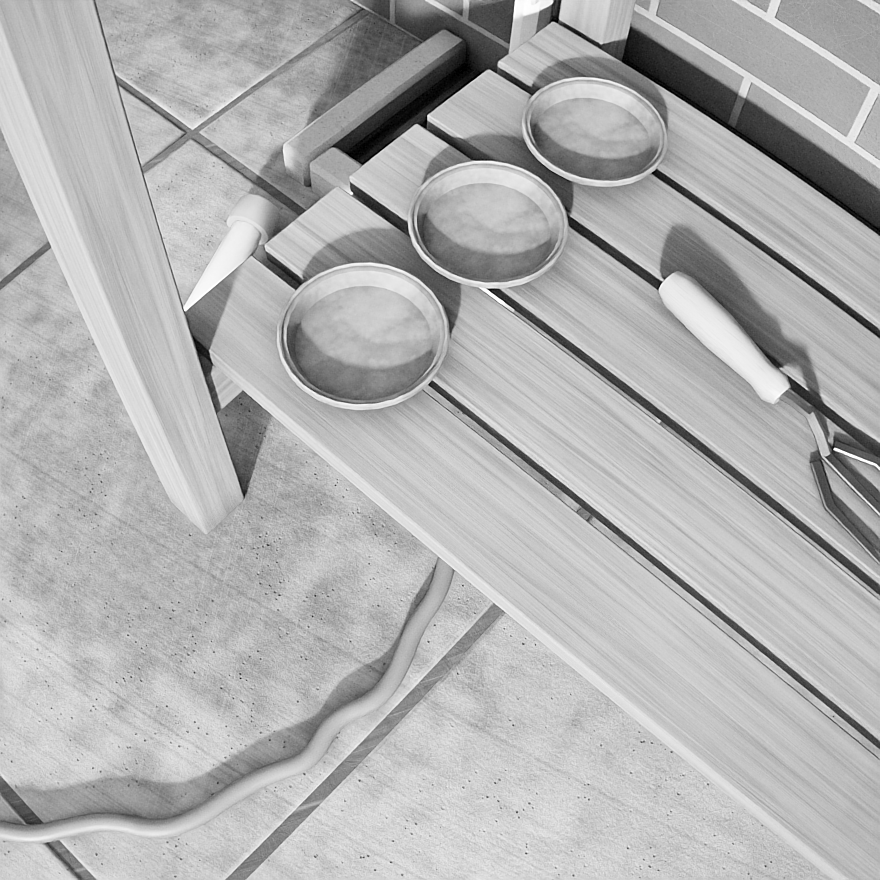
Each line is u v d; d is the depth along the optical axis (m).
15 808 0.834
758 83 0.907
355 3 1.247
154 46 1.208
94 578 0.924
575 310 0.773
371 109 1.104
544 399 0.741
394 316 0.762
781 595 0.683
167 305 0.654
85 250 0.553
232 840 0.831
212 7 1.239
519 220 0.802
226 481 0.902
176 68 1.191
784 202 0.826
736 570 0.690
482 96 0.863
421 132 0.843
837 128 0.877
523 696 0.891
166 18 1.231
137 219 0.571
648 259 0.795
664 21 0.932
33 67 0.432
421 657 0.903
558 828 0.843
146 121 1.153
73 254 0.572
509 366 0.751
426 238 0.792
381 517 0.956
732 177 0.834
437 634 0.912
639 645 0.667
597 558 0.692
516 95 0.865
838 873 0.604
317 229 0.798
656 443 0.729
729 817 0.847
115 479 0.965
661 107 0.865
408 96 1.137
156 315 0.651
